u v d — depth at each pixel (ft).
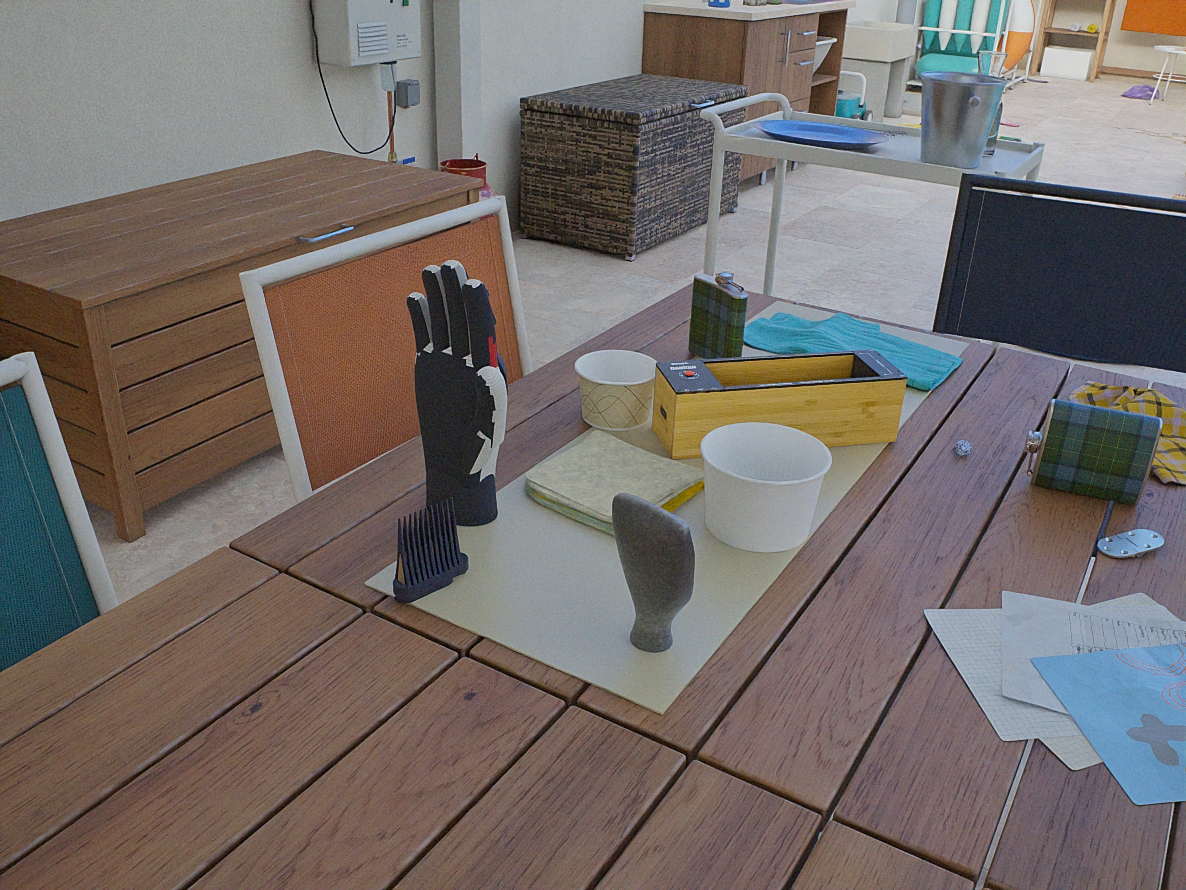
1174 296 5.714
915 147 8.844
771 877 1.964
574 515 3.078
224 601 2.687
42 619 3.292
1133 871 1.988
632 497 2.404
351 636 2.577
